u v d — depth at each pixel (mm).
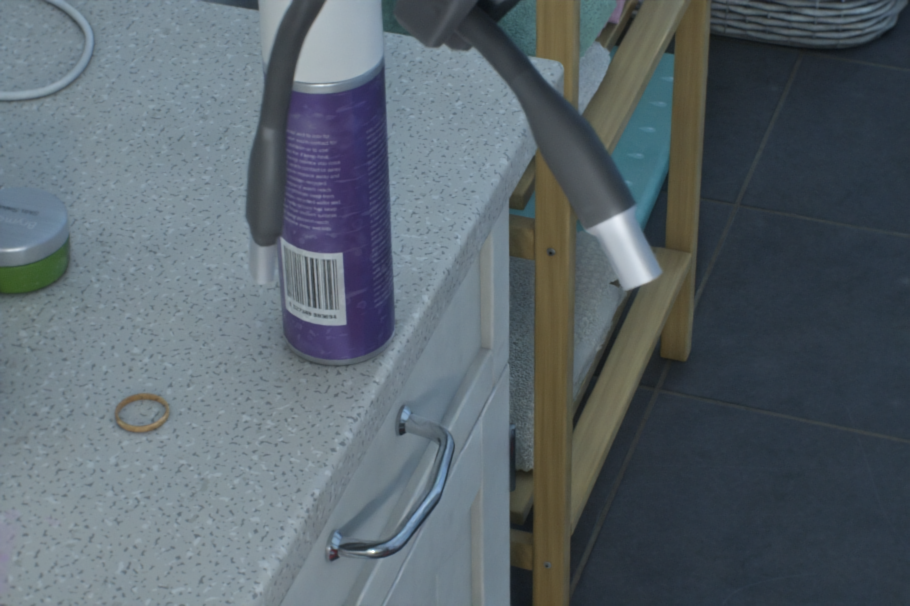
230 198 1142
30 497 975
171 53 1248
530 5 1807
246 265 1099
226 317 1068
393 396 1053
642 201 2548
